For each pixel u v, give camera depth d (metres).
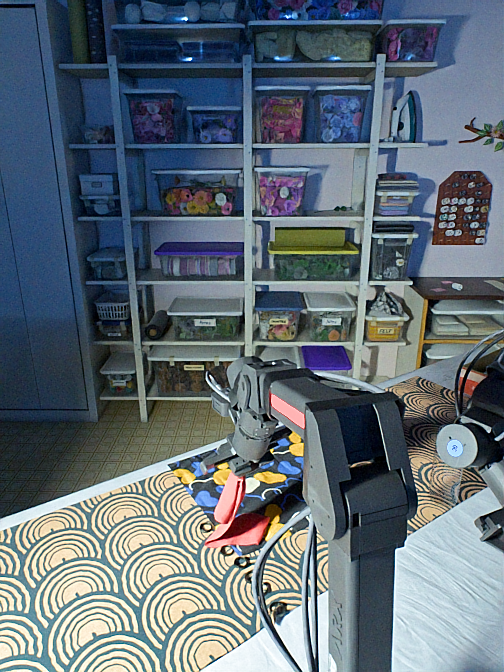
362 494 0.435
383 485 0.443
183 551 0.884
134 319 2.561
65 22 2.292
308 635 0.528
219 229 2.729
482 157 2.579
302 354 2.980
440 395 1.454
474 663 0.693
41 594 0.799
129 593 0.800
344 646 0.476
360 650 0.471
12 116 2.234
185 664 0.688
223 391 0.830
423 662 0.694
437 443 0.718
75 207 2.423
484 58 2.421
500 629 0.742
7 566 0.853
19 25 2.109
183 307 2.648
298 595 0.796
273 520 0.957
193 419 2.803
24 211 2.380
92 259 2.466
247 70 2.154
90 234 2.638
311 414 0.447
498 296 2.421
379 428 0.483
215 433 2.662
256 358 0.772
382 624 0.473
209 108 2.194
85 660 0.694
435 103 2.494
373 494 0.437
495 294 2.433
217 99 2.503
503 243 2.731
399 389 1.492
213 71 2.263
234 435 0.778
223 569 0.846
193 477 1.085
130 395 2.757
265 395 0.616
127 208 2.366
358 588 0.454
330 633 0.505
